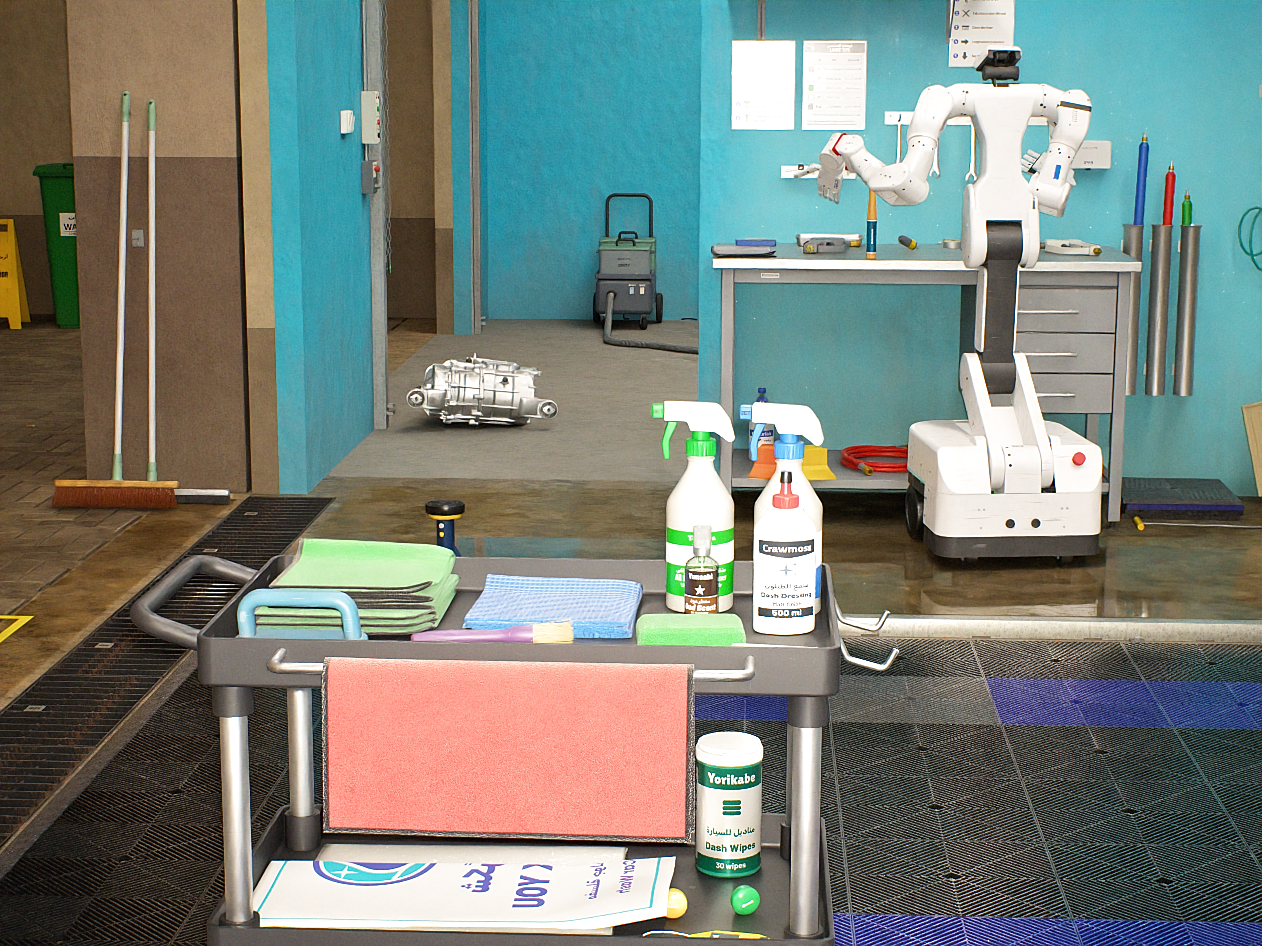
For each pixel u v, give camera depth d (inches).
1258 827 177.81
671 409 108.29
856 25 306.90
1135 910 160.53
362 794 94.98
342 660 94.47
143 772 190.57
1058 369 289.46
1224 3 303.92
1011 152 274.71
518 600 109.02
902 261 286.71
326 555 111.17
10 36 520.69
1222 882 165.89
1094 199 309.72
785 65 308.21
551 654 96.67
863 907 160.79
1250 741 200.66
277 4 302.49
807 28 307.30
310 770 114.25
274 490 315.21
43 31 520.09
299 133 306.59
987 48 274.26
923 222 311.48
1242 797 185.23
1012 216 275.27
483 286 516.89
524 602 108.64
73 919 157.87
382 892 108.37
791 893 99.42
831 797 184.68
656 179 519.47
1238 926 157.81
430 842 115.82
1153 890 164.26
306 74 310.82
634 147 518.33
